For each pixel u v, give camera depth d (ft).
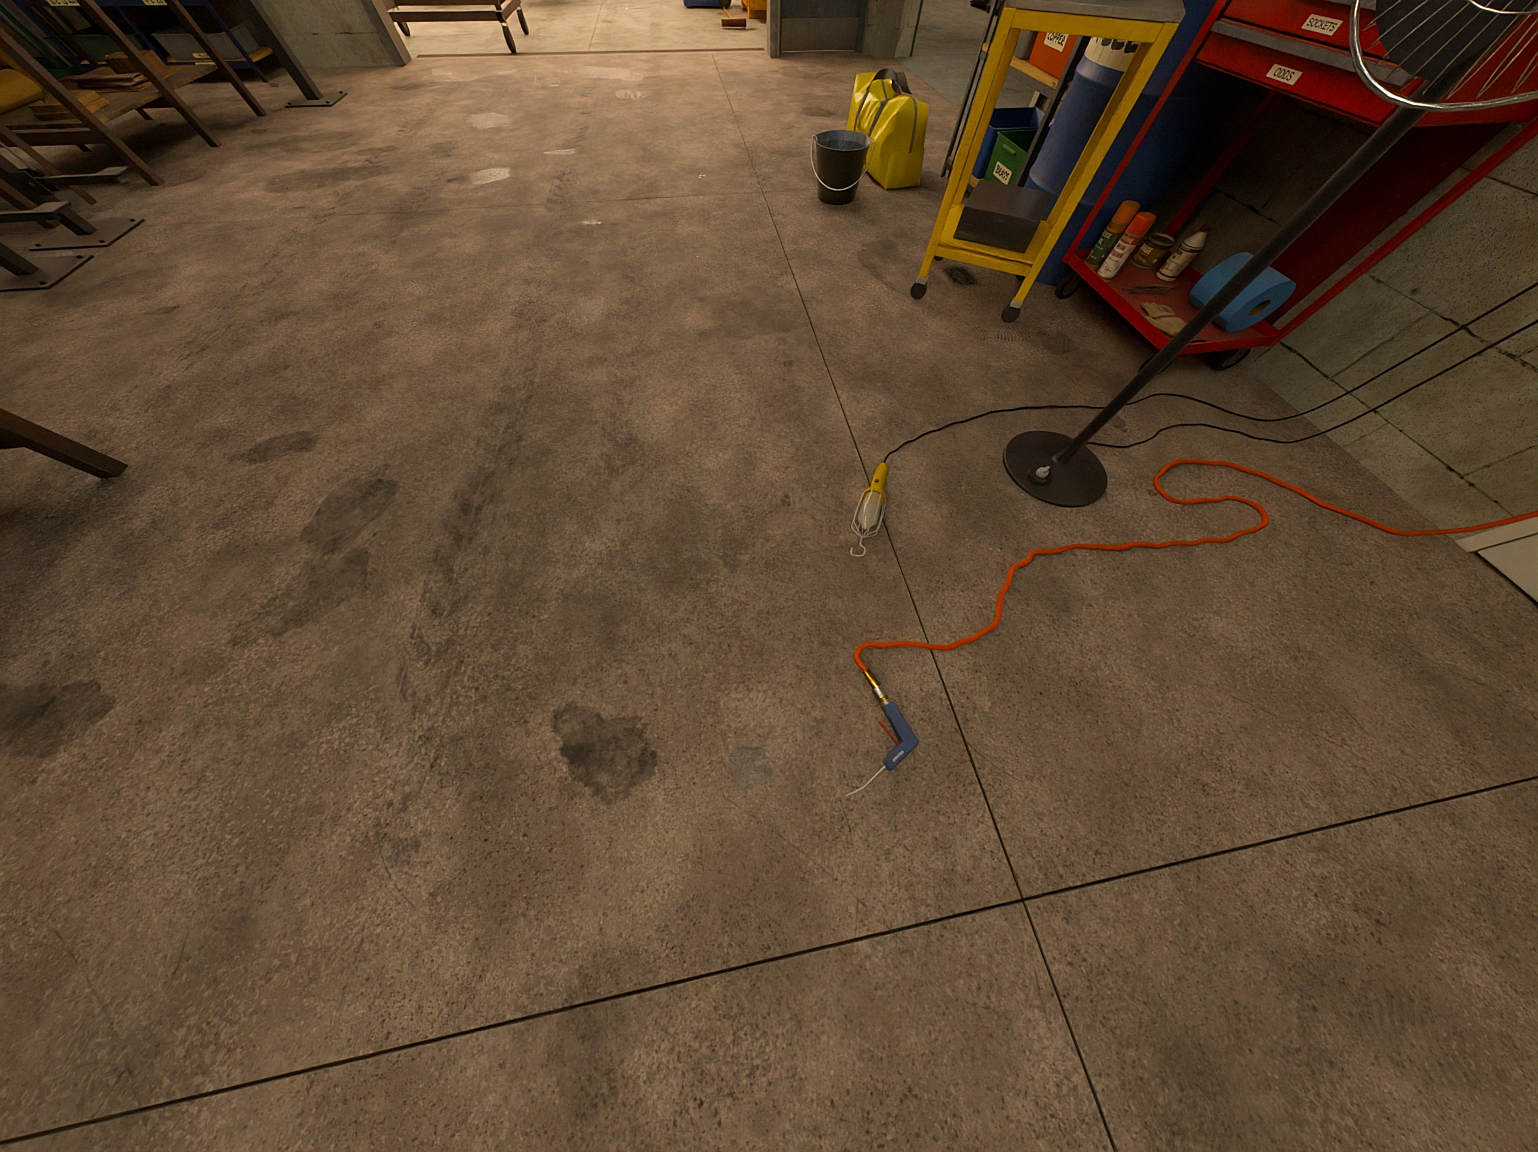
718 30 14.591
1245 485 3.941
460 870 2.369
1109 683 2.960
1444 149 3.404
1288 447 4.211
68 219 5.994
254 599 3.217
